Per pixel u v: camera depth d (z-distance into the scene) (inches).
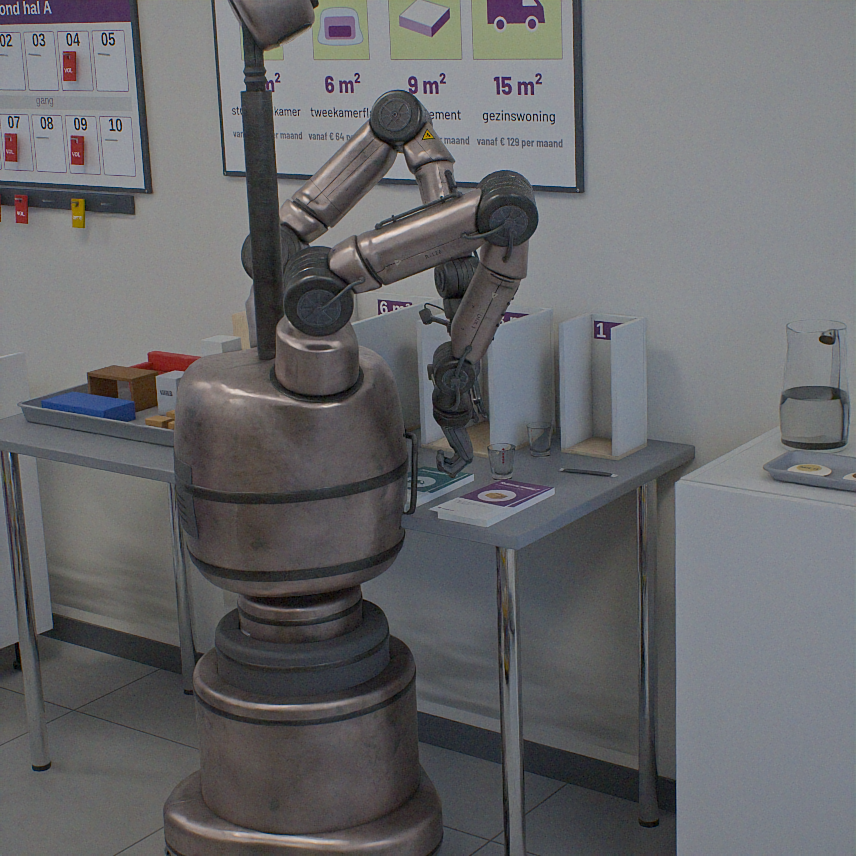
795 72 117.82
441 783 144.48
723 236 123.89
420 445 132.14
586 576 137.99
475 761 148.22
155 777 147.71
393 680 116.89
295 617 115.35
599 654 139.02
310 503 110.27
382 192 141.23
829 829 108.87
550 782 143.86
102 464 132.32
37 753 149.30
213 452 110.22
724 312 125.25
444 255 105.12
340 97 140.76
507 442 128.56
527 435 130.71
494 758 147.77
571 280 132.38
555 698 142.73
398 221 105.49
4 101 164.86
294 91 143.47
